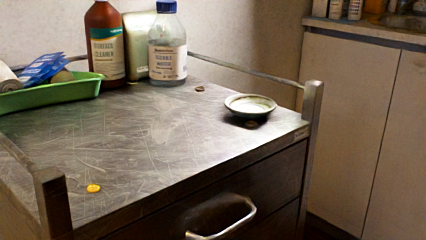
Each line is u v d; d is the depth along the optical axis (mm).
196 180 549
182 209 548
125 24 868
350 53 1395
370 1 1608
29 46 841
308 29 1514
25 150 595
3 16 790
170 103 789
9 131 654
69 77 766
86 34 825
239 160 604
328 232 1735
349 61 1405
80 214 456
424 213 1349
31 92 726
